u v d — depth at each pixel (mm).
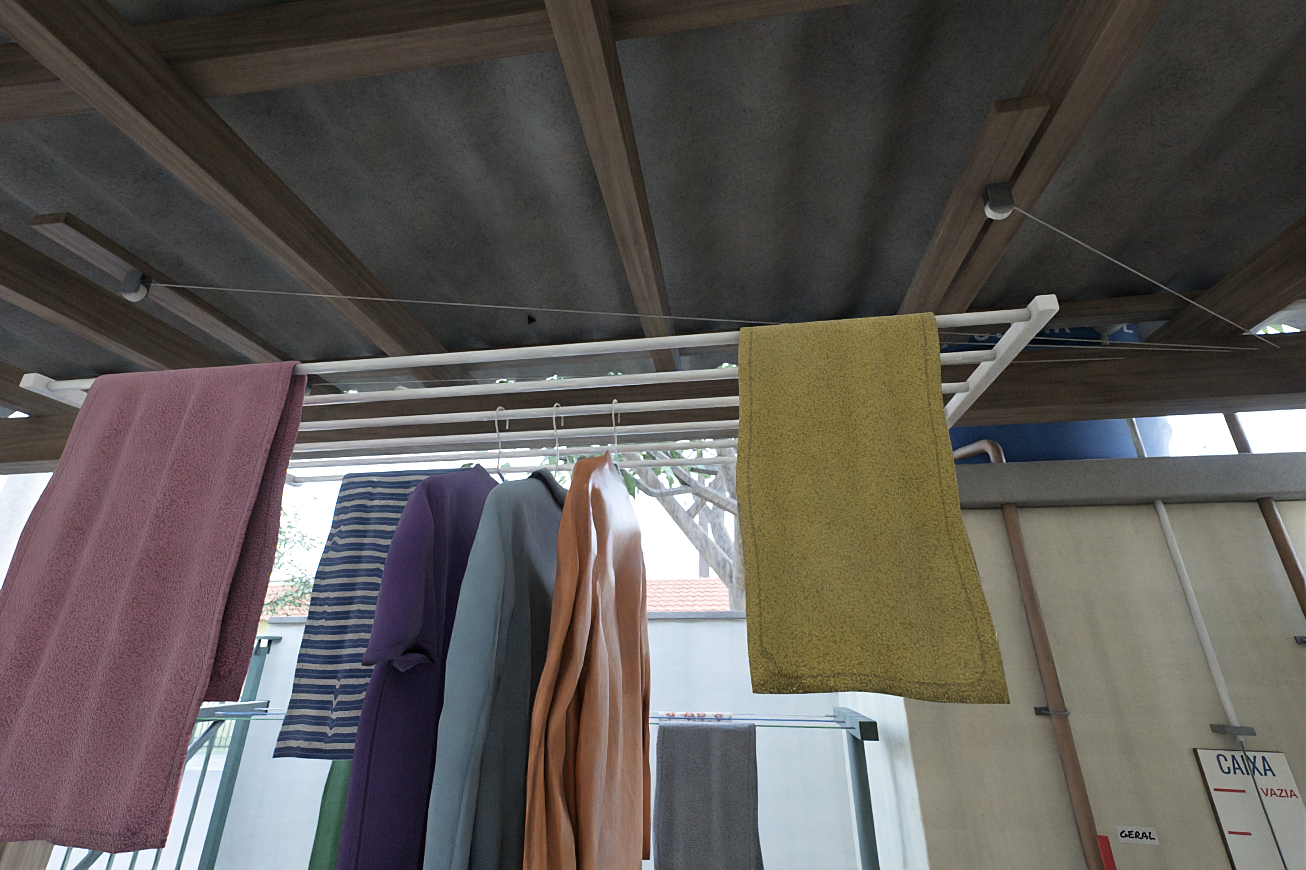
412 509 690
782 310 1467
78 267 1336
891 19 814
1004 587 1350
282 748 1123
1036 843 1176
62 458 814
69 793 644
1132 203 1111
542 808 548
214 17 810
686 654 2336
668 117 953
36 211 1210
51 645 709
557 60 880
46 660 702
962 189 821
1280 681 1215
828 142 1029
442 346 1469
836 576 598
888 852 1527
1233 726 1169
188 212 1198
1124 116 983
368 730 625
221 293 1447
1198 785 1173
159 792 630
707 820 1309
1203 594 1289
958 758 1245
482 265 1331
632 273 1033
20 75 825
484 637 620
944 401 1275
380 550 1233
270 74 794
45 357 1712
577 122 975
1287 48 878
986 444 1445
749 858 1274
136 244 1278
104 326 1248
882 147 1004
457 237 1242
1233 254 1269
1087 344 1497
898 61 868
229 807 2391
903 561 595
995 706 1269
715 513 4324
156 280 1029
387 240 1264
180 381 830
